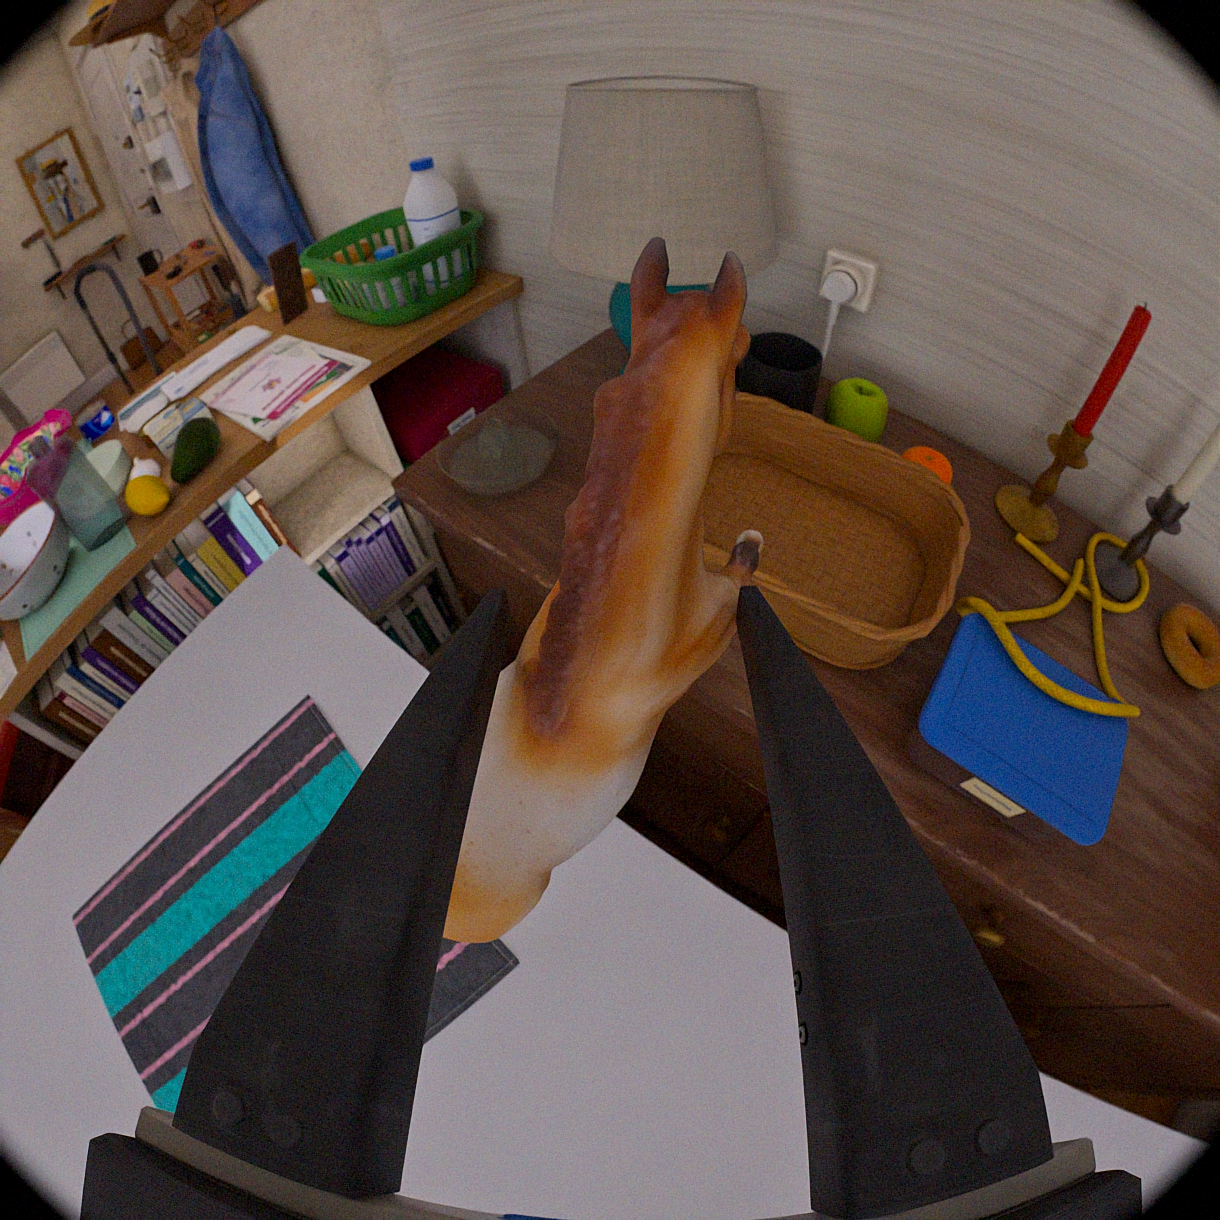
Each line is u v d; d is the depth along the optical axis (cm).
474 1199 30.3
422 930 6.9
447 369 107.5
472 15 50.7
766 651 10.5
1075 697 31.6
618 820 50.1
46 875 45.1
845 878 6.6
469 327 106.9
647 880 46.8
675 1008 40.3
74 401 264.4
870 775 8.0
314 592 67.1
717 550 41.3
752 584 41.8
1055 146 28.9
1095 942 28.2
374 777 8.5
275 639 63.4
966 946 5.5
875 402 52.9
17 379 215.4
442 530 64.6
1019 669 34.5
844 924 6.1
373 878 7.0
